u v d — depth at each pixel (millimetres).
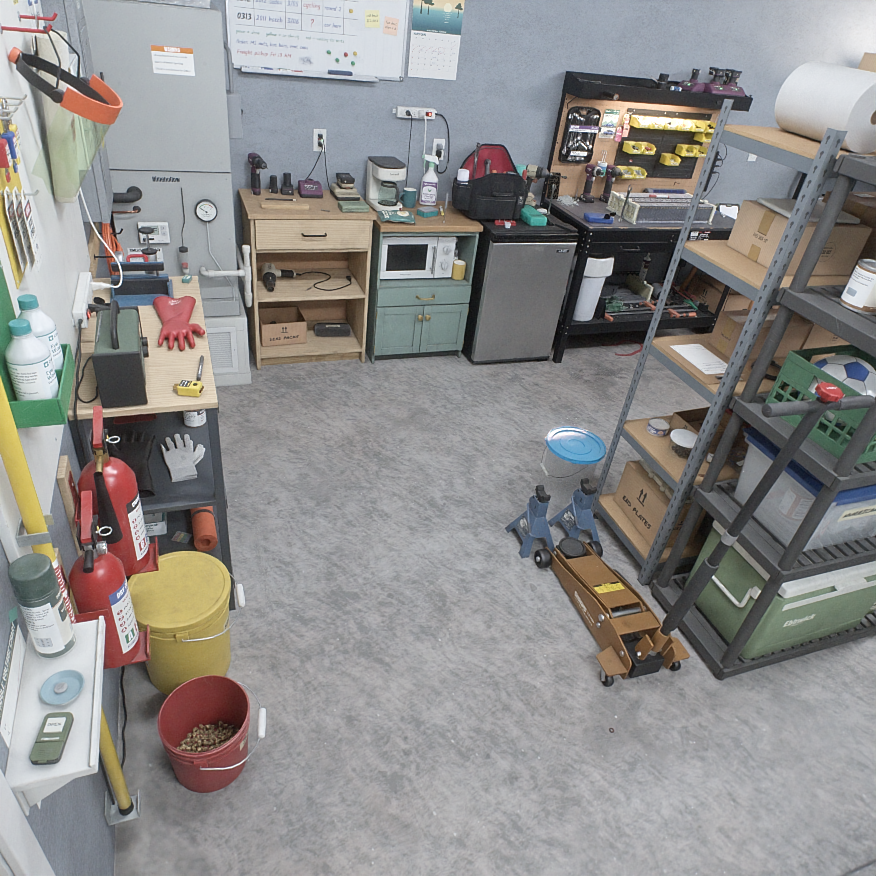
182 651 1944
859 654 2545
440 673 2266
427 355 4134
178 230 3084
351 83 3482
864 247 2210
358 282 3841
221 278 3282
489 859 1800
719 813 1975
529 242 3701
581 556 2738
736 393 2228
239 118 2929
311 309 4120
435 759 2014
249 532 2714
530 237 3682
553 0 3578
